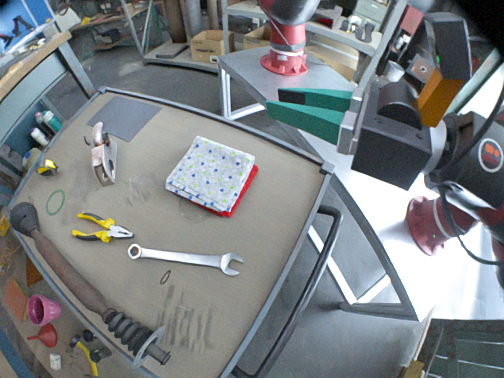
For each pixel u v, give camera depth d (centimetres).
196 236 40.2
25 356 78.6
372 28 75.0
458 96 96.5
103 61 172.8
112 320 28.2
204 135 48.0
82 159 47.8
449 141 9.9
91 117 53.5
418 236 44.9
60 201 44.0
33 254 39.3
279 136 120.7
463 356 45.5
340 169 52.5
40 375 75.6
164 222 41.3
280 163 44.9
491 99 65.6
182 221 41.3
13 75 27.4
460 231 32.1
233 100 132.3
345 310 83.1
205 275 37.9
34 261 37.8
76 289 29.7
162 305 36.3
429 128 10.5
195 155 42.2
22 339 82.3
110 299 36.6
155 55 141.9
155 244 39.9
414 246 45.1
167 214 41.8
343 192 52.9
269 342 86.2
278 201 42.1
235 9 80.1
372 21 116.2
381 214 48.2
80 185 45.1
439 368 55.4
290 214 41.2
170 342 34.1
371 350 81.3
